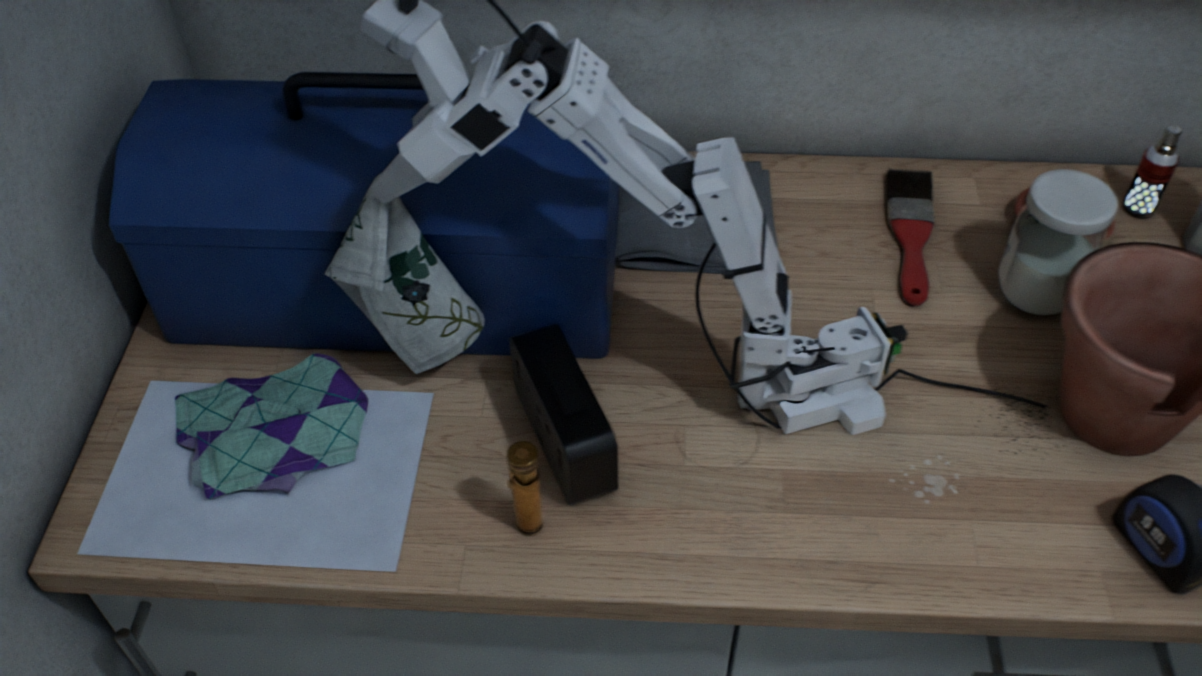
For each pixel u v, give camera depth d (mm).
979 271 1015
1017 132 1097
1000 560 818
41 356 842
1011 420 903
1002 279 973
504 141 864
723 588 805
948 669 918
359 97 903
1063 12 996
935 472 870
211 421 904
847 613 795
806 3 1003
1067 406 885
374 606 824
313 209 852
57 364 865
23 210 810
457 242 852
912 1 996
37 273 832
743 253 753
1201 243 1013
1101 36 1012
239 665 984
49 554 825
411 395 923
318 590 811
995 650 857
